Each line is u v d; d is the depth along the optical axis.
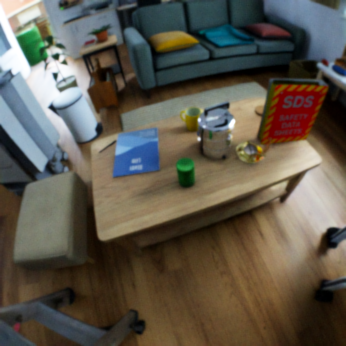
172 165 0.855
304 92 0.654
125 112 1.853
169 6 1.694
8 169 1.059
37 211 0.870
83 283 0.980
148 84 1.751
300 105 0.706
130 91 2.090
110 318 0.865
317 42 1.677
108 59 2.864
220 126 0.722
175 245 1.082
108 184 0.829
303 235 1.025
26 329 0.796
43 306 0.655
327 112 1.646
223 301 0.883
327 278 0.858
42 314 0.632
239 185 0.768
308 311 0.781
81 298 0.929
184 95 1.926
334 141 1.418
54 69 3.101
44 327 0.817
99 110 1.879
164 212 0.731
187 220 1.024
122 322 0.703
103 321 0.855
